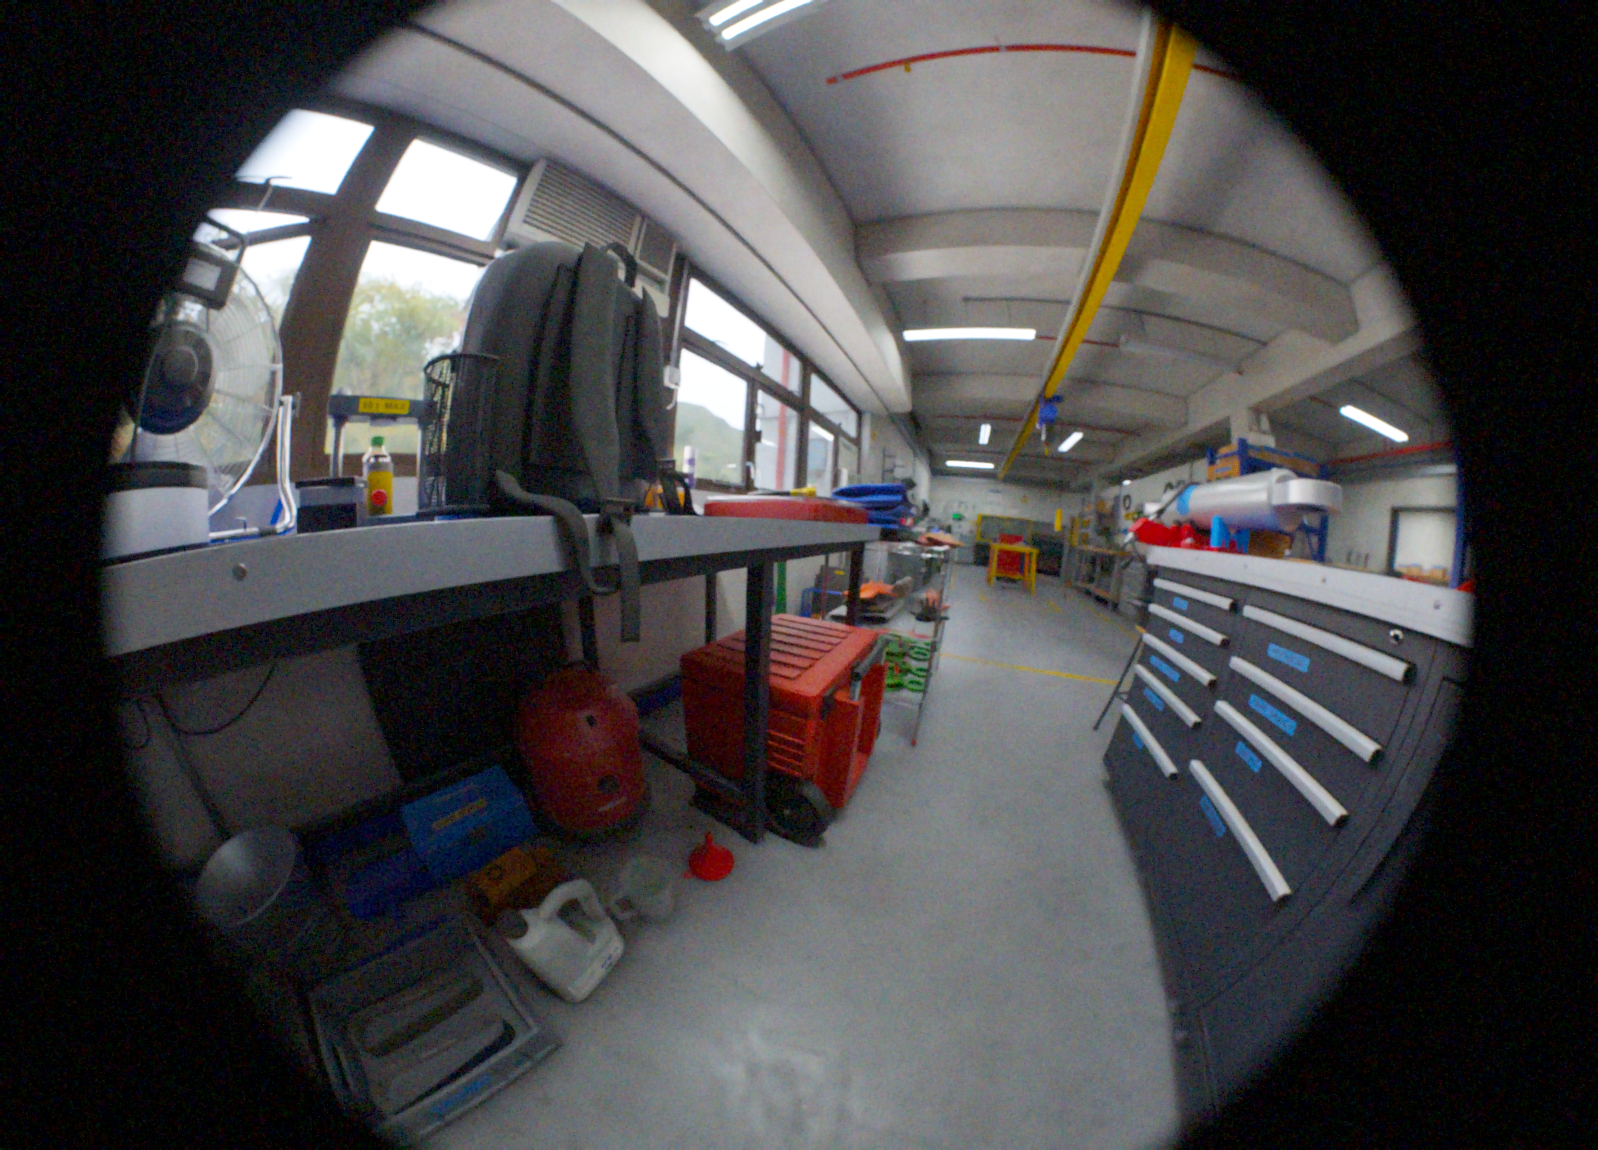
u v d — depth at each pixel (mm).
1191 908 253
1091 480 6302
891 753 1251
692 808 932
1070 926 445
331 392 359
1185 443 2671
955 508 9450
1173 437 2758
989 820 859
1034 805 885
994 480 8898
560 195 615
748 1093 209
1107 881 524
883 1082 220
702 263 1298
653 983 401
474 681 763
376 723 512
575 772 662
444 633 689
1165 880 372
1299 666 209
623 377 423
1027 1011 288
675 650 1574
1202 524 655
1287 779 173
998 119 575
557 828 675
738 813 932
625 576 285
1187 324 1317
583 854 688
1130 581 3475
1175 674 626
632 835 791
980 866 696
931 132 776
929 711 1565
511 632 873
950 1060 238
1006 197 1070
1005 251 1298
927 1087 196
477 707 765
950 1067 224
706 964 464
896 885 676
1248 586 374
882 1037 309
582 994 325
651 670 1452
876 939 532
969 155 858
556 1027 252
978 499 9286
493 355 252
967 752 1226
